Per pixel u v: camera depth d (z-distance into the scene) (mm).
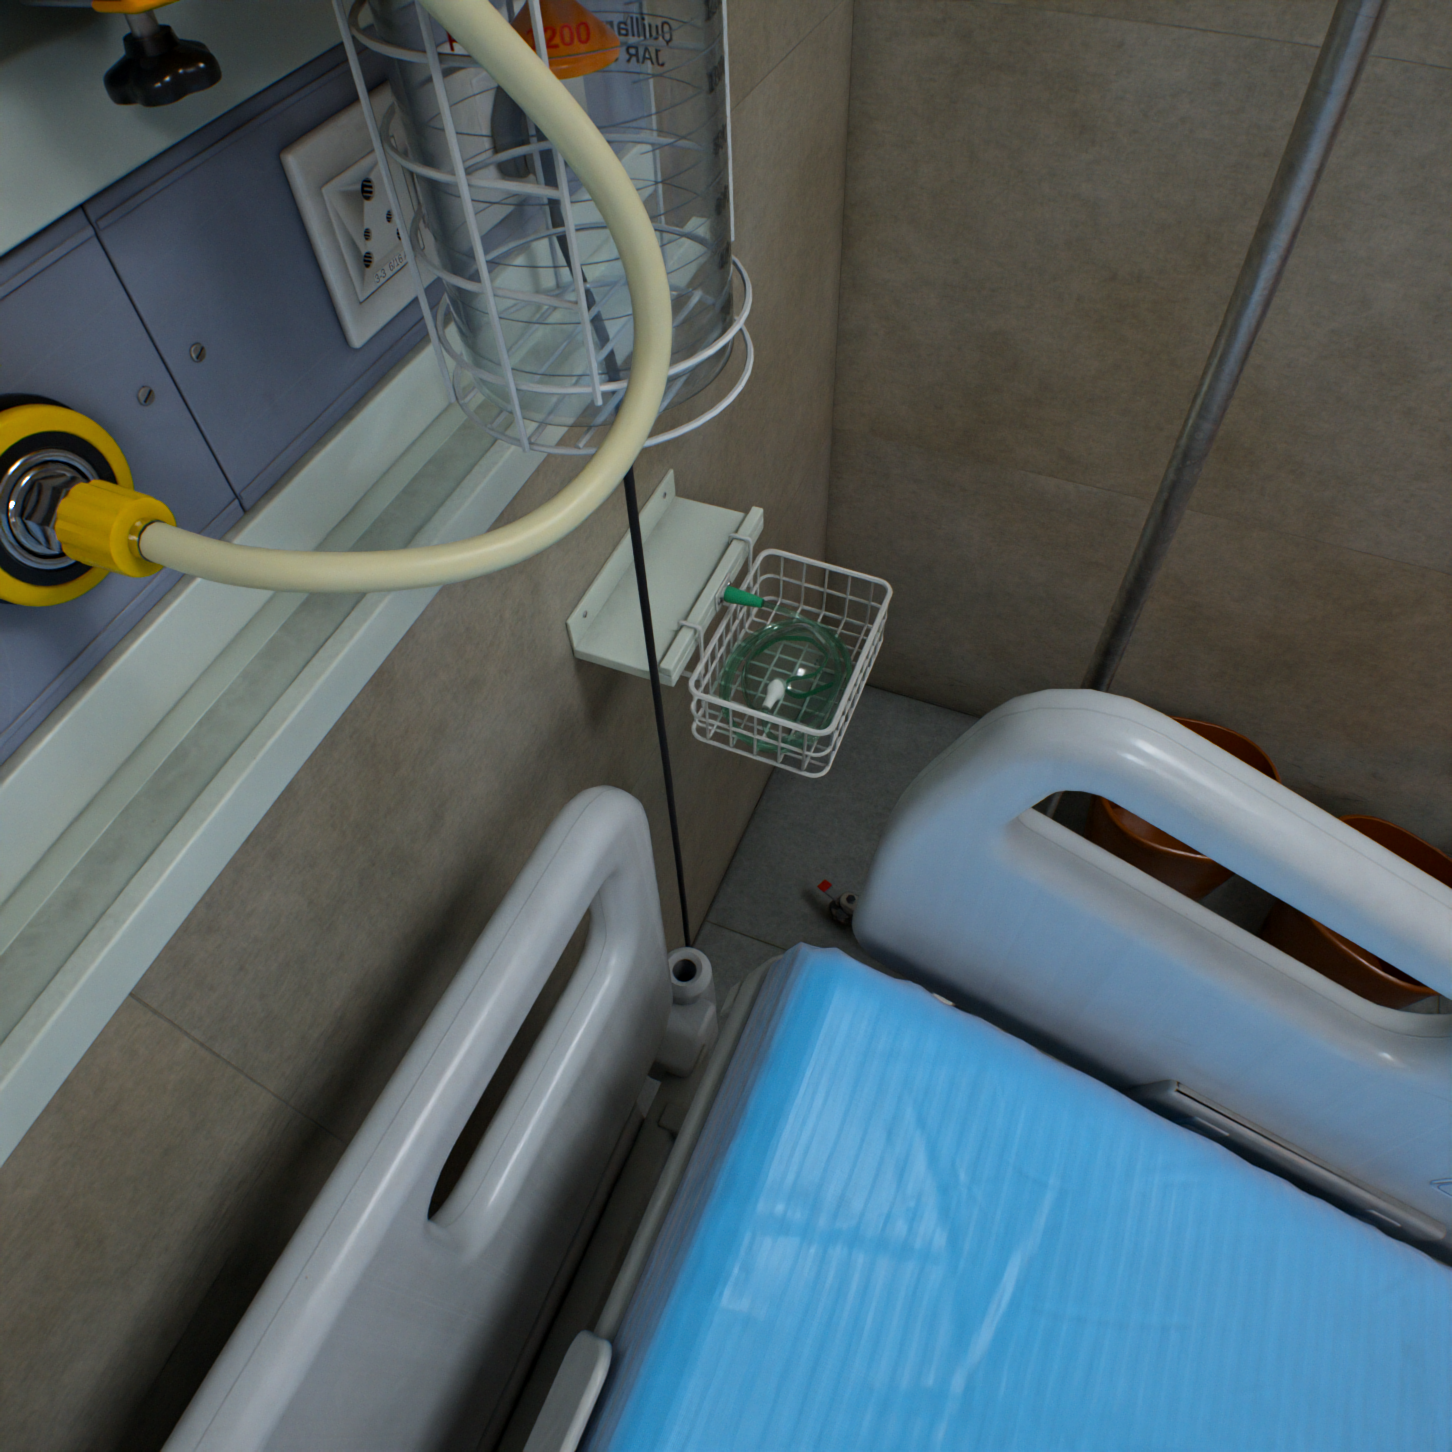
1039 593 1622
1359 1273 634
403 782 682
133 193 308
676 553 941
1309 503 1303
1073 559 1540
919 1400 516
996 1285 557
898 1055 603
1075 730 463
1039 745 472
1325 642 1465
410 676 652
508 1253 678
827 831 1787
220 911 541
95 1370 538
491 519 504
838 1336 518
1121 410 1313
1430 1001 1543
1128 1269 585
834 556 1744
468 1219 627
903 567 1699
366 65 383
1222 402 652
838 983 614
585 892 613
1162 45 972
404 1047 795
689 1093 976
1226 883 1689
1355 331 1111
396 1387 551
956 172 1158
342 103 378
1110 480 1404
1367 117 946
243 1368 427
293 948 615
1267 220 557
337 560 279
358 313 414
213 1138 589
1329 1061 586
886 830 604
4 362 287
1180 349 1215
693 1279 517
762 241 1016
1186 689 1654
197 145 324
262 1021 605
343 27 291
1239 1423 561
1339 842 466
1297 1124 669
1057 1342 552
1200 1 929
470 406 541
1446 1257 753
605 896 702
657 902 776
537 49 258
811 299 1235
